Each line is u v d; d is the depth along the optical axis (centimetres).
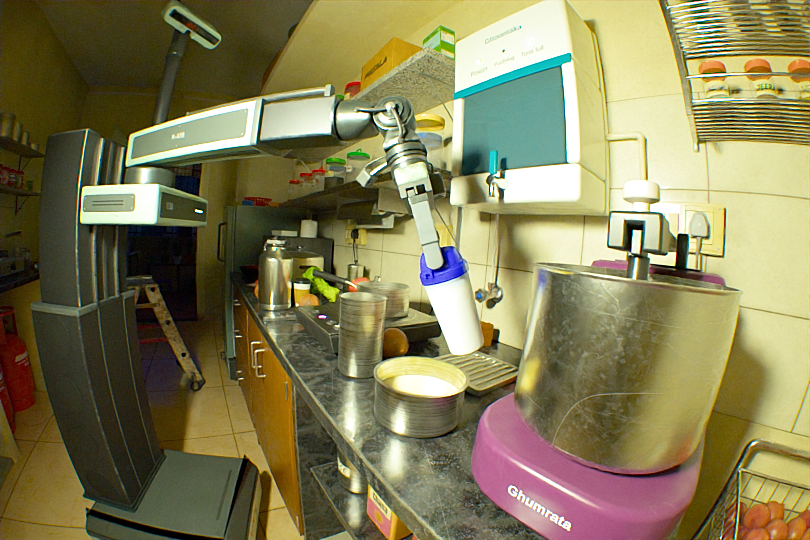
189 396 174.0
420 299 118.1
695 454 18.7
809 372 18.3
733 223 35.3
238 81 285.8
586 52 49.9
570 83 47.0
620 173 56.3
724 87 26.1
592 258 63.5
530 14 51.2
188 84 275.2
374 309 57.6
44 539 37.1
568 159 49.7
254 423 142.6
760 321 30.0
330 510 82.9
